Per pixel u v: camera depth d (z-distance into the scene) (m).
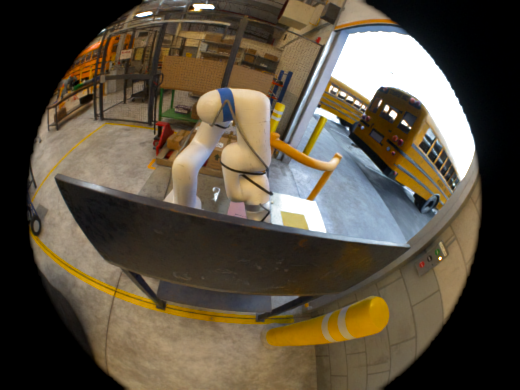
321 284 0.478
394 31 0.631
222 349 0.978
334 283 0.485
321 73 2.113
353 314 0.503
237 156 0.379
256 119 0.326
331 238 0.287
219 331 1.082
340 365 0.766
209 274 0.393
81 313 0.656
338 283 0.491
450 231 0.432
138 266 0.394
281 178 2.889
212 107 0.315
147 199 0.225
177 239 0.280
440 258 0.433
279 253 0.313
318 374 0.895
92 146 1.998
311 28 2.666
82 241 1.088
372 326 0.408
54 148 1.574
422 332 0.354
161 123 2.216
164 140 2.356
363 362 0.611
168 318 1.023
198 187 0.770
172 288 0.955
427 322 0.363
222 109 0.312
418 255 0.611
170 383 0.620
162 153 2.217
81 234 1.124
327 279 0.446
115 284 1.017
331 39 1.703
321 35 2.136
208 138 0.502
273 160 3.270
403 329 0.499
